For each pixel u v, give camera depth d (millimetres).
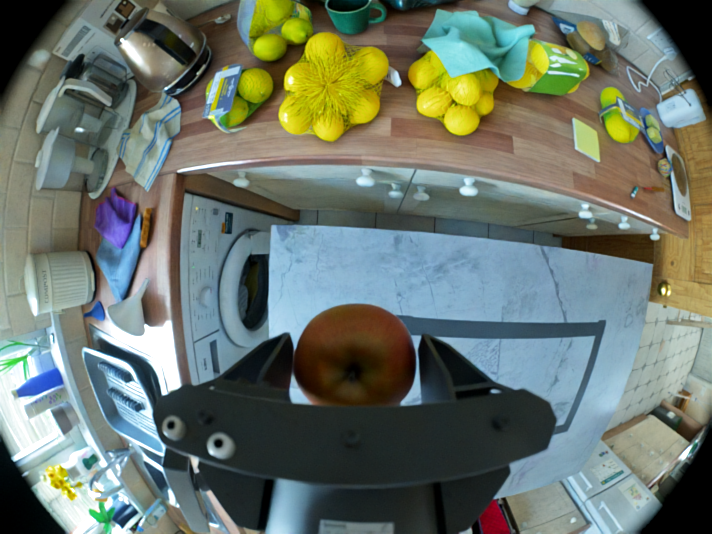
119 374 457
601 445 917
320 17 358
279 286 476
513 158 344
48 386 313
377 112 348
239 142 397
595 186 320
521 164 342
